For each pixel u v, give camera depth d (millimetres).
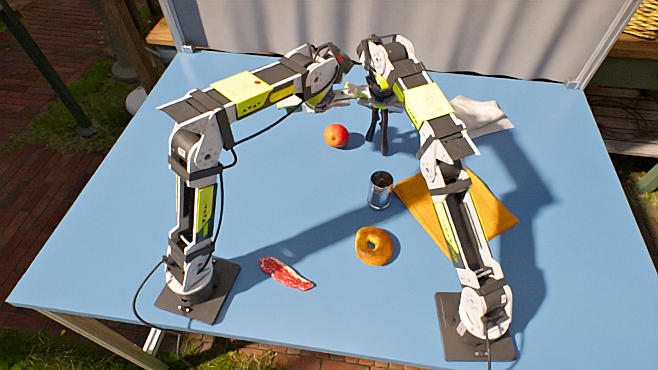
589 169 1083
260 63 1379
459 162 694
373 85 820
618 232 957
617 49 1460
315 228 955
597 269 895
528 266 897
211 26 1353
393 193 1025
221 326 805
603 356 777
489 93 1286
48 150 2292
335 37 1320
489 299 683
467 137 661
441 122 674
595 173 1074
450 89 1298
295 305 834
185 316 809
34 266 886
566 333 804
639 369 763
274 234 943
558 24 1170
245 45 1390
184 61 1381
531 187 1042
